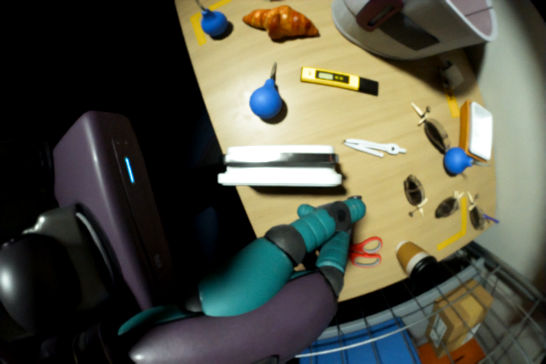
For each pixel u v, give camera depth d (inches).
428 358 11.95
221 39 11.99
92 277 5.78
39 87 23.88
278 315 2.23
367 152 12.15
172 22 41.86
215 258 56.29
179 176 22.18
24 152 17.75
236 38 11.84
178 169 51.80
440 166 11.48
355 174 12.84
